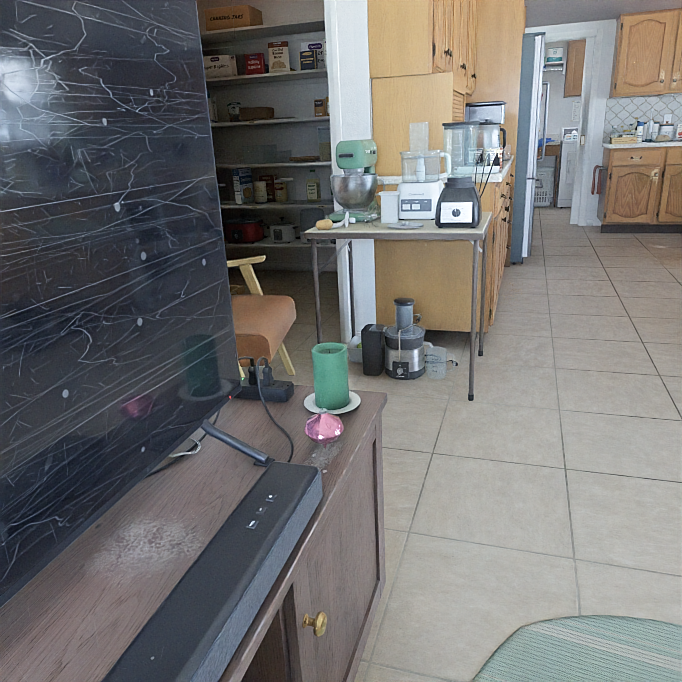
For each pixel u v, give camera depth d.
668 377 2.611
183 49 0.873
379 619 1.384
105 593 0.721
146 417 0.839
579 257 5.066
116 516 0.871
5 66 0.581
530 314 3.587
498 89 4.411
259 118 4.516
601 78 6.116
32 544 0.651
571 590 1.442
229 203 4.862
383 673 1.245
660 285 4.080
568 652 1.267
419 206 2.536
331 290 4.380
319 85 4.502
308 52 4.158
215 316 1.013
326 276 4.829
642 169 5.743
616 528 1.655
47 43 0.629
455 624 1.359
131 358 0.799
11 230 0.599
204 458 1.019
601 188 6.302
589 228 6.457
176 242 0.886
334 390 1.149
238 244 4.778
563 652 1.268
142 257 0.809
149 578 0.743
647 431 2.165
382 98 2.763
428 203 2.523
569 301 3.813
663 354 2.871
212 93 4.622
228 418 1.163
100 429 0.747
